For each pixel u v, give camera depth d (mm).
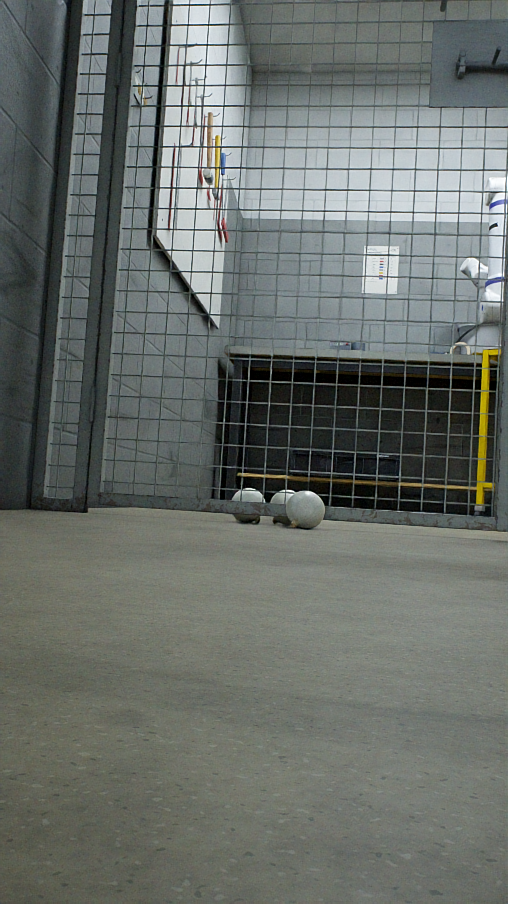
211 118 3172
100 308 1685
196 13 3053
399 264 4541
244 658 256
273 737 173
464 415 4431
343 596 446
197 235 3180
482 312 3459
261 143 4699
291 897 104
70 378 1870
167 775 146
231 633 302
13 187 1498
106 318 1676
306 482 4515
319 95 4676
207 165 3163
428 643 307
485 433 3385
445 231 4522
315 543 1005
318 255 4605
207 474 3921
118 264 1692
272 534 1187
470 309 4471
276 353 3972
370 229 4578
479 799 143
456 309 4481
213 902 101
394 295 4531
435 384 4364
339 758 161
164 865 110
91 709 186
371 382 4409
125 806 130
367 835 125
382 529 1817
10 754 151
